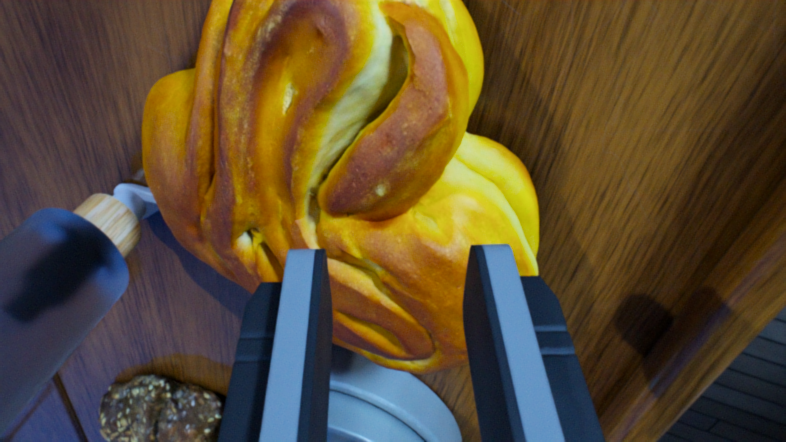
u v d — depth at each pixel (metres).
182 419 0.330
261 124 0.152
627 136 0.166
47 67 0.216
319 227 0.166
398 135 0.136
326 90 0.136
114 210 0.223
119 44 0.200
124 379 0.363
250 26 0.141
